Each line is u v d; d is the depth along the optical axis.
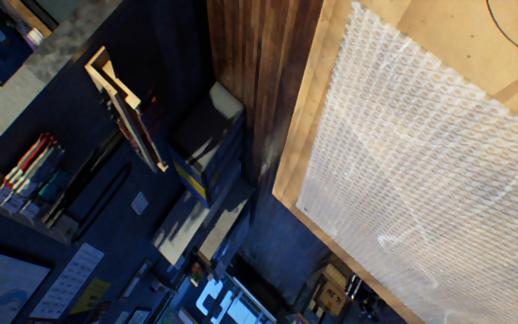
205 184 2.799
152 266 4.288
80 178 1.953
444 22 0.273
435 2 0.268
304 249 4.538
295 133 0.562
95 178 2.235
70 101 1.709
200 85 2.918
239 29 2.217
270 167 3.438
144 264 3.931
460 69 0.290
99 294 3.247
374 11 0.310
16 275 1.989
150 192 3.113
